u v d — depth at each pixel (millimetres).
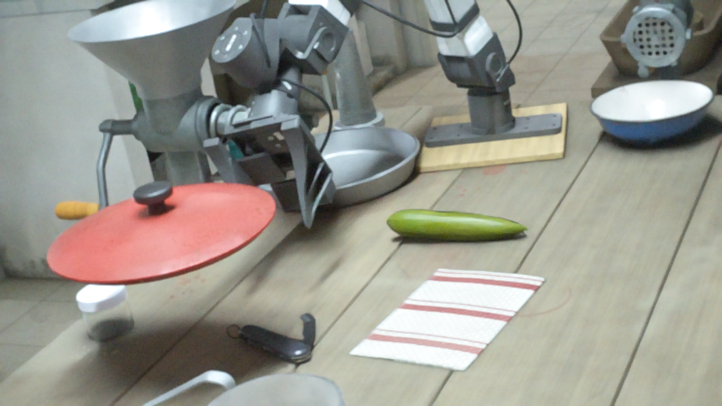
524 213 1531
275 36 1426
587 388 1130
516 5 5894
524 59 5016
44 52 3364
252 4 4778
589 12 5530
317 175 1407
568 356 1190
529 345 1223
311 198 1407
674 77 1777
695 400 1081
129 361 1345
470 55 1689
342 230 1584
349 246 1532
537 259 1402
